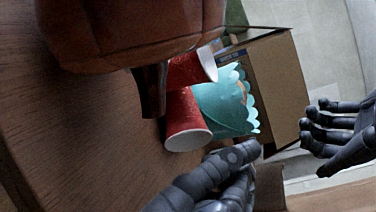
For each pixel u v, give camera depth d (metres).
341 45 3.458
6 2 0.172
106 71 0.175
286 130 0.713
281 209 0.886
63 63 0.173
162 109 0.246
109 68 0.171
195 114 0.369
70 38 0.147
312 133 0.273
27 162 0.168
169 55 0.166
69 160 0.208
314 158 4.278
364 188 2.033
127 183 0.276
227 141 0.763
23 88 0.179
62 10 0.135
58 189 0.188
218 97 0.505
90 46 0.150
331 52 3.550
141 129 0.334
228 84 0.497
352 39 3.366
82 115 0.238
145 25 0.143
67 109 0.221
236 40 3.652
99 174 0.239
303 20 3.511
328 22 3.397
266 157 0.836
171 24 0.149
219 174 0.144
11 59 0.172
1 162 0.169
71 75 0.236
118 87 0.309
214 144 0.627
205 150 0.552
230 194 0.142
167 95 0.395
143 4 0.134
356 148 0.200
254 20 3.745
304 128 0.263
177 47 0.161
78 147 0.222
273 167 1.178
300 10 3.467
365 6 2.594
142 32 0.145
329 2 3.277
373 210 1.739
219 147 0.663
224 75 0.513
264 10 3.638
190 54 0.317
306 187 3.036
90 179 0.226
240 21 3.633
